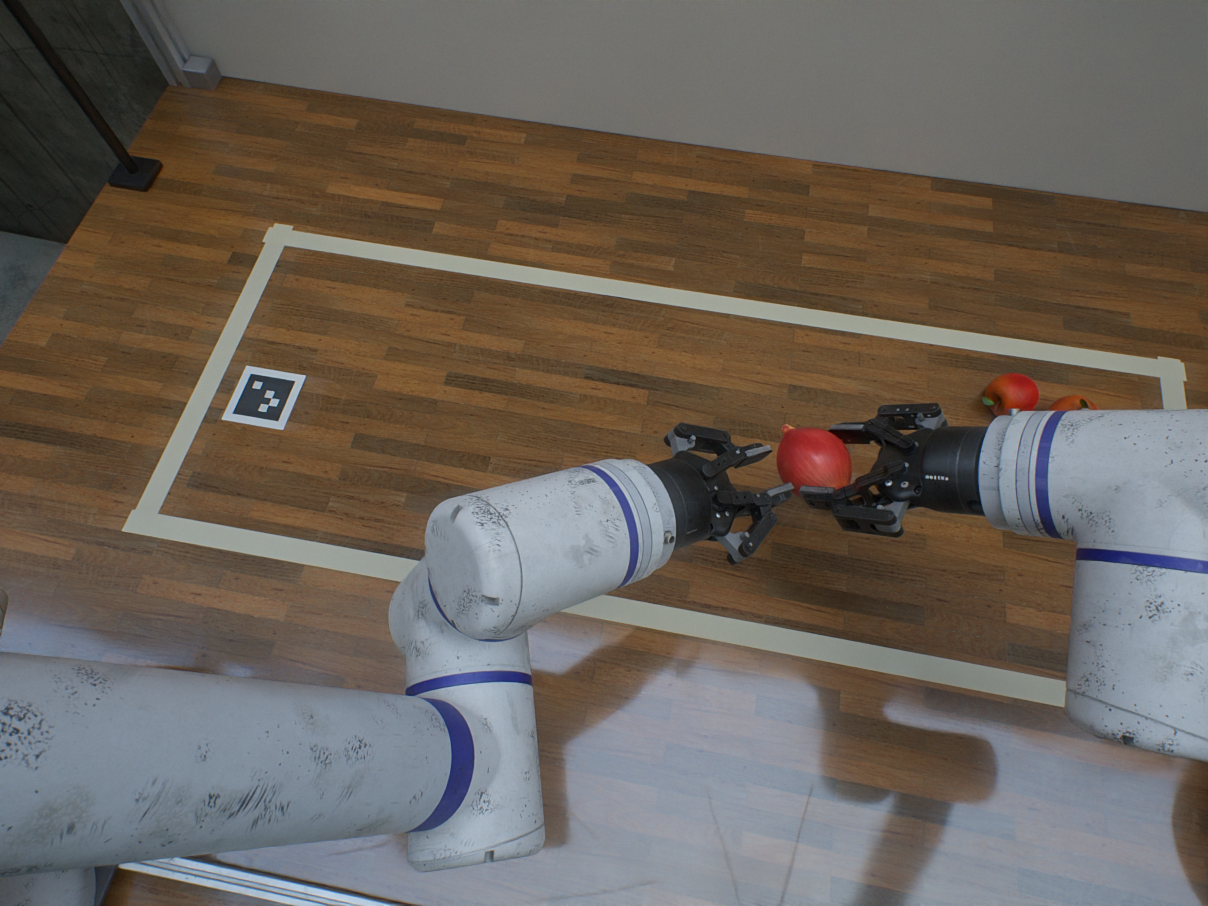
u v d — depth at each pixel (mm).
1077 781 855
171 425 1048
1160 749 506
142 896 806
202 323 1122
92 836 328
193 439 1039
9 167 1972
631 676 902
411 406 1062
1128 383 1079
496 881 811
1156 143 1128
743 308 1135
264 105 1319
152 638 922
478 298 1143
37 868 322
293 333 1115
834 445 751
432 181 1245
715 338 1112
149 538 977
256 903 803
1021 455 591
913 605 940
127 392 1071
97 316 1127
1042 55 1046
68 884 757
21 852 308
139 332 1115
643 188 1239
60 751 312
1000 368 1089
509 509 526
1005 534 981
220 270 1164
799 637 923
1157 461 529
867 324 1122
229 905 802
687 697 892
